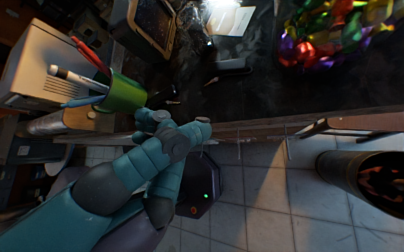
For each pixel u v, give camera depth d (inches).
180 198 36.34
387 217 28.05
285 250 34.61
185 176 40.98
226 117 7.86
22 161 33.24
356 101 5.39
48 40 22.53
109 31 8.74
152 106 10.72
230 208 42.59
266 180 39.39
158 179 2.82
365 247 28.68
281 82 6.82
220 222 43.22
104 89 9.87
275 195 37.72
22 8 93.18
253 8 8.30
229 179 44.35
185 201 39.46
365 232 29.05
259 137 26.56
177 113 9.67
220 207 44.07
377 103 5.11
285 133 10.41
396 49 5.13
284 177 37.51
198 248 44.98
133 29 8.05
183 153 2.77
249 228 39.20
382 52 5.30
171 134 2.56
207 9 10.16
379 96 5.12
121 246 1.97
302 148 36.80
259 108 7.09
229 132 18.65
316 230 32.62
